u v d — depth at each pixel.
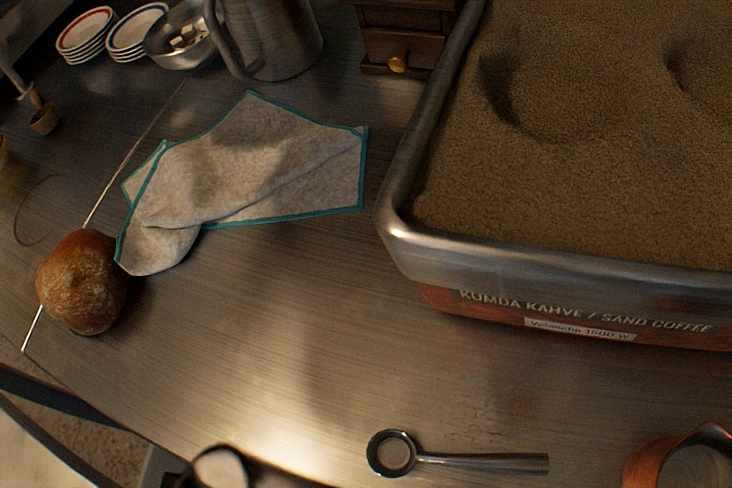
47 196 0.371
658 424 0.294
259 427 0.272
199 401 0.276
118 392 0.266
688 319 0.239
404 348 0.322
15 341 0.265
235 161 0.411
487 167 0.264
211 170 0.397
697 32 0.357
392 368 0.312
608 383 0.313
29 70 0.506
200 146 0.414
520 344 0.330
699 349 0.329
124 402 0.262
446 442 0.282
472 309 0.303
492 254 0.213
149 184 0.369
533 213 0.245
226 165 0.407
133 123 0.445
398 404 0.296
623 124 0.313
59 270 0.265
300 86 0.488
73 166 0.400
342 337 0.323
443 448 0.279
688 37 0.355
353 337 0.324
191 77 0.495
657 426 0.293
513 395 0.306
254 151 0.420
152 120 0.449
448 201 0.247
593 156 0.265
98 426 0.867
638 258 0.228
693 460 0.275
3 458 0.221
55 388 0.493
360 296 0.346
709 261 0.227
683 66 0.357
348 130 0.429
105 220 0.363
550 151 0.267
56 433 0.811
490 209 0.246
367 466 0.266
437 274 0.239
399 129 0.454
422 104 0.269
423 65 0.485
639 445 0.282
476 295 0.275
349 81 0.495
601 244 0.232
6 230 0.335
